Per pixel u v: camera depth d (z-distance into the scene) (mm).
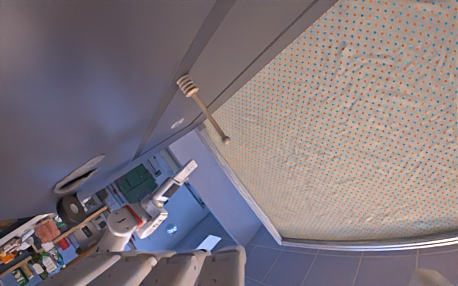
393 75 387
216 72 336
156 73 190
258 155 922
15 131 102
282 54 612
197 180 3095
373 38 389
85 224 1353
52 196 318
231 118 942
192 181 3046
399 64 364
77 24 78
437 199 361
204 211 5580
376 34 379
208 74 316
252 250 2753
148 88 210
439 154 338
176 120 508
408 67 348
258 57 450
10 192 163
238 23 203
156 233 4664
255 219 3267
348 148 575
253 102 799
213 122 244
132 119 266
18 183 163
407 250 1017
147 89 211
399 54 354
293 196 869
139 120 293
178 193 5464
